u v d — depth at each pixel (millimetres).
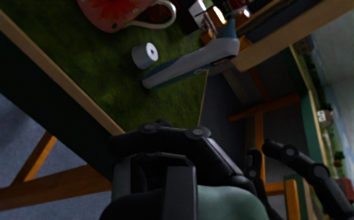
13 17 279
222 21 786
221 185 150
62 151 1269
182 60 381
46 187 597
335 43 2803
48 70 311
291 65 2491
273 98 3443
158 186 212
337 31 2716
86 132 380
